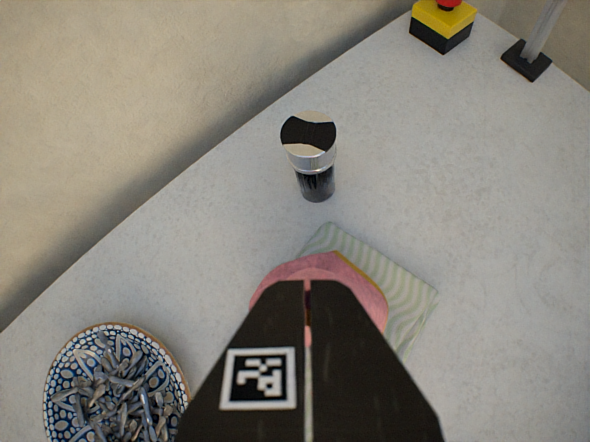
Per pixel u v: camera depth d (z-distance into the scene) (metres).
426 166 0.411
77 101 0.341
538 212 0.371
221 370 0.101
